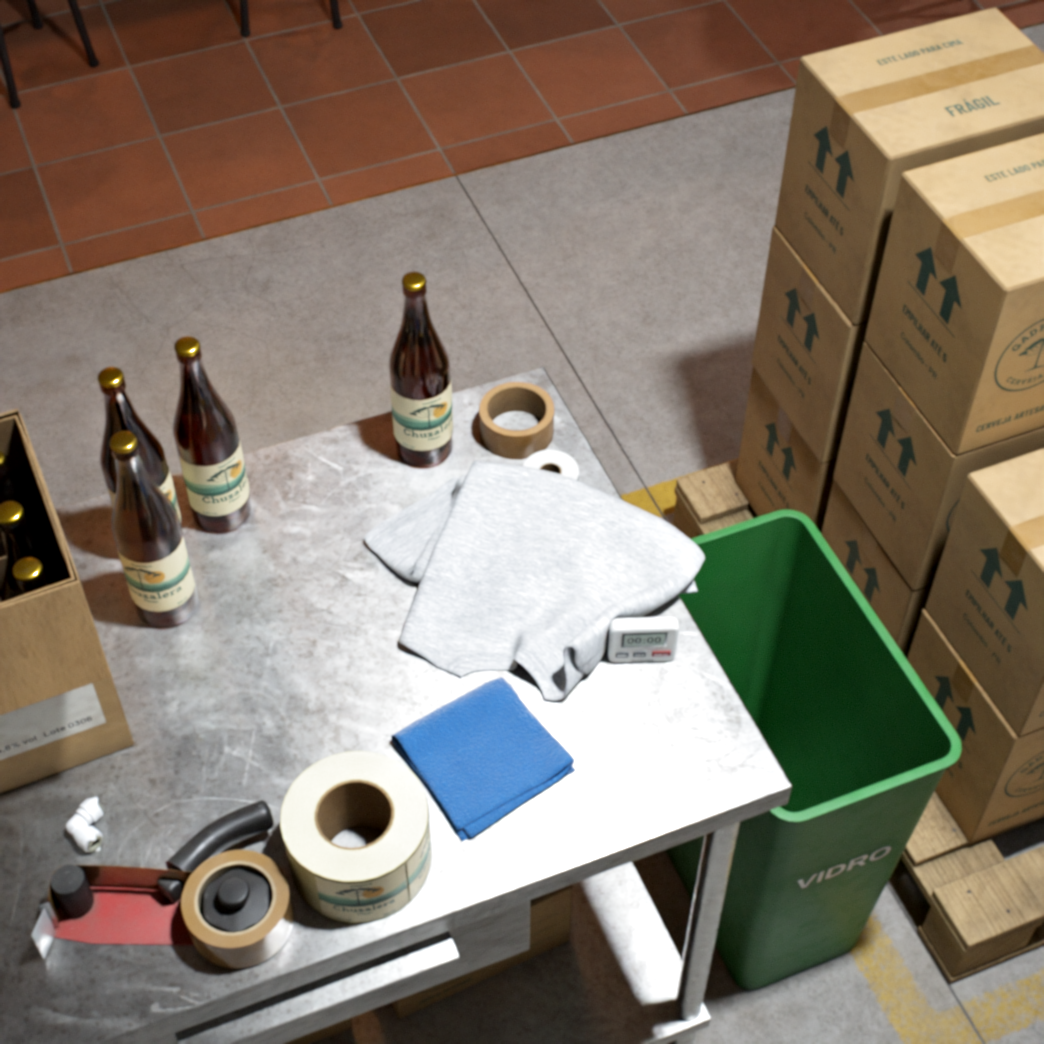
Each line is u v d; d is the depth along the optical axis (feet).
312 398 11.049
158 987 5.422
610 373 11.187
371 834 5.780
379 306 11.621
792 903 7.571
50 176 12.559
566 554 6.392
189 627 6.356
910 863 8.391
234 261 11.931
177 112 13.062
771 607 8.307
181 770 5.949
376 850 5.402
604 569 6.395
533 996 7.669
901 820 7.292
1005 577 7.286
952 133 7.265
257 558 6.571
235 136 12.863
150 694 6.159
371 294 11.700
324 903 5.497
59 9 13.984
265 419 10.928
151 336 11.437
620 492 10.507
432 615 6.310
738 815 5.903
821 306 8.151
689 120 12.967
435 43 13.645
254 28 13.793
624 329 11.461
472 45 13.624
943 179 7.063
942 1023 8.258
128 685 6.185
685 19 13.849
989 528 7.287
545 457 6.733
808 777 8.535
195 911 5.413
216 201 12.362
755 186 12.446
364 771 5.593
